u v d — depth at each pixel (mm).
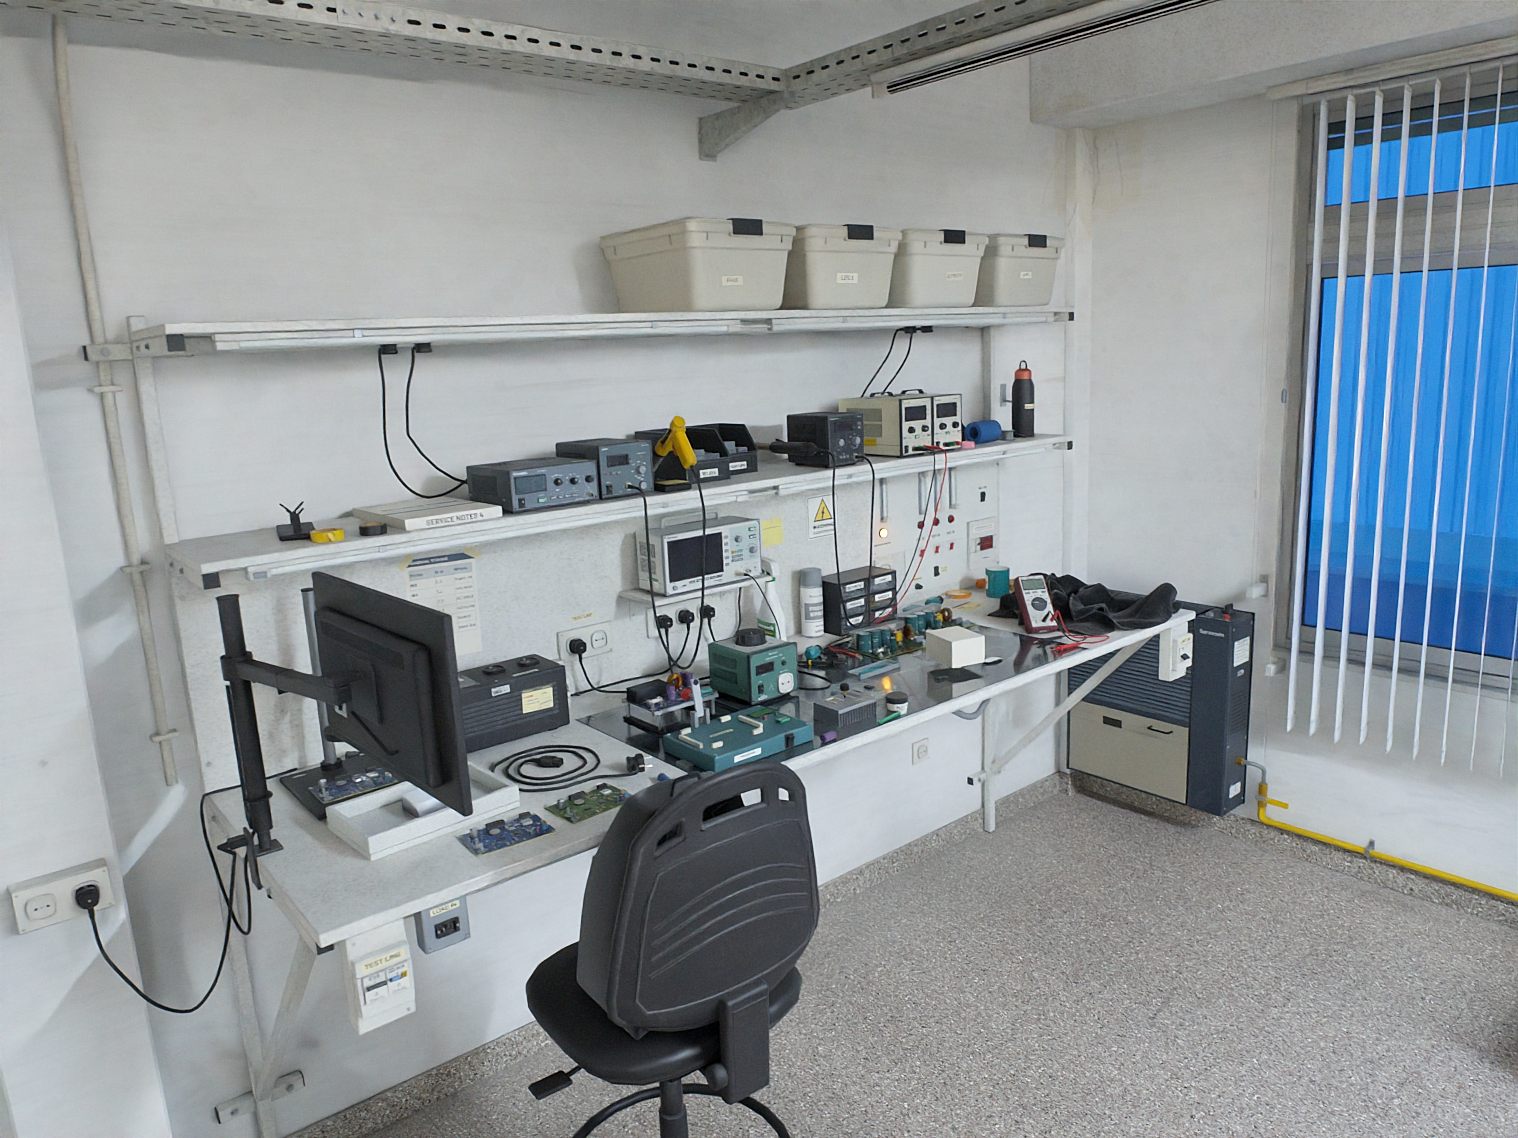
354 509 2278
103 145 1944
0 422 1777
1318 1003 2845
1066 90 3502
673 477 2616
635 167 2672
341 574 2266
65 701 1891
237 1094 2323
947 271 2877
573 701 2620
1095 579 4098
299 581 2211
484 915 2667
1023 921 3330
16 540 1813
